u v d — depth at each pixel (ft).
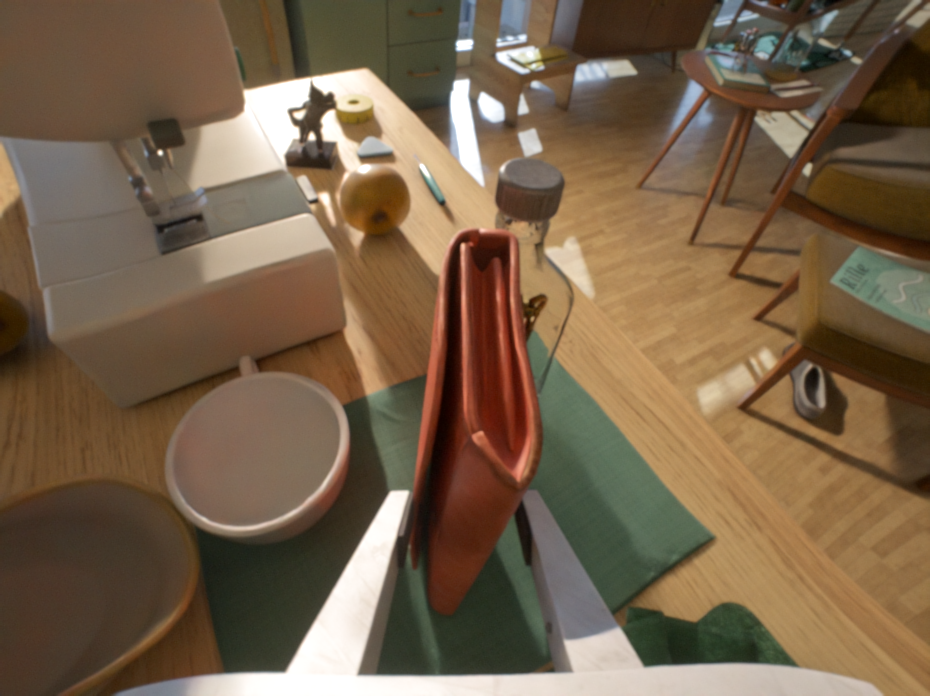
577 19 6.887
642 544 0.986
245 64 5.595
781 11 9.033
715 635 0.849
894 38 4.869
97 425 1.024
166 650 0.793
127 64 0.673
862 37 10.812
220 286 0.949
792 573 0.973
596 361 1.273
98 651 0.769
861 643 0.913
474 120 6.926
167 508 0.766
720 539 1.008
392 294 1.350
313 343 1.220
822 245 3.886
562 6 7.027
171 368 1.023
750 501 1.068
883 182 4.065
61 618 0.779
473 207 1.632
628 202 6.022
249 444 0.972
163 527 0.775
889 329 3.305
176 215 0.998
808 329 3.411
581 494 1.041
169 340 0.968
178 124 0.730
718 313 4.955
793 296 5.260
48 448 0.985
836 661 0.888
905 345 3.229
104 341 0.884
